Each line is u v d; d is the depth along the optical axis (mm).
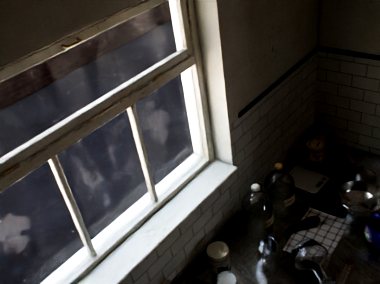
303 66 2332
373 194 2188
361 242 2009
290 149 2536
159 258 1795
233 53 1772
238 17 1723
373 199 2182
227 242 2133
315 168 2491
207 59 1776
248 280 1932
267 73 2048
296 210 2240
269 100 2141
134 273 1688
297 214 2216
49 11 1076
